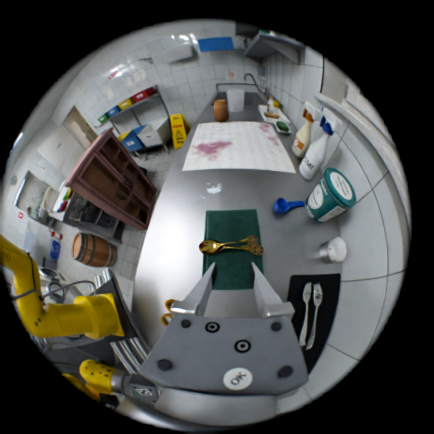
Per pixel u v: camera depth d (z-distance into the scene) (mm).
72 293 1105
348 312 105
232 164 374
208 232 293
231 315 224
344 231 208
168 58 488
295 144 324
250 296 233
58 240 1913
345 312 116
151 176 1758
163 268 291
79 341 379
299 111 338
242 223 286
